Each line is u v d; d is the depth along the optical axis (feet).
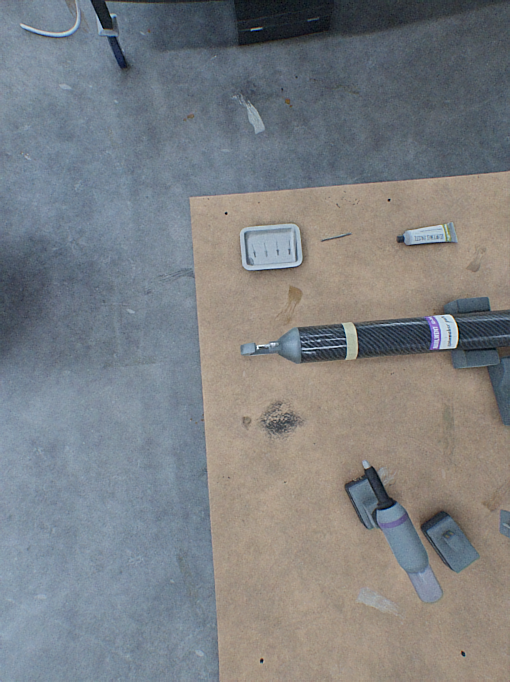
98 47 7.287
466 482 3.308
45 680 5.843
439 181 3.697
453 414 3.388
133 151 7.007
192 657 5.853
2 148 7.001
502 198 3.674
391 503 2.544
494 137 7.060
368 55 7.290
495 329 3.064
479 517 3.269
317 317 3.507
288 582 3.192
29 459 6.241
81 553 6.045
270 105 7.145
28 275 6.673
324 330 3.084
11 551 6.052
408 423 3.376
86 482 6.193
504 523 3.006
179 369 6.451
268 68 7.252
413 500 3.286
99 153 7.000
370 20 7.380
